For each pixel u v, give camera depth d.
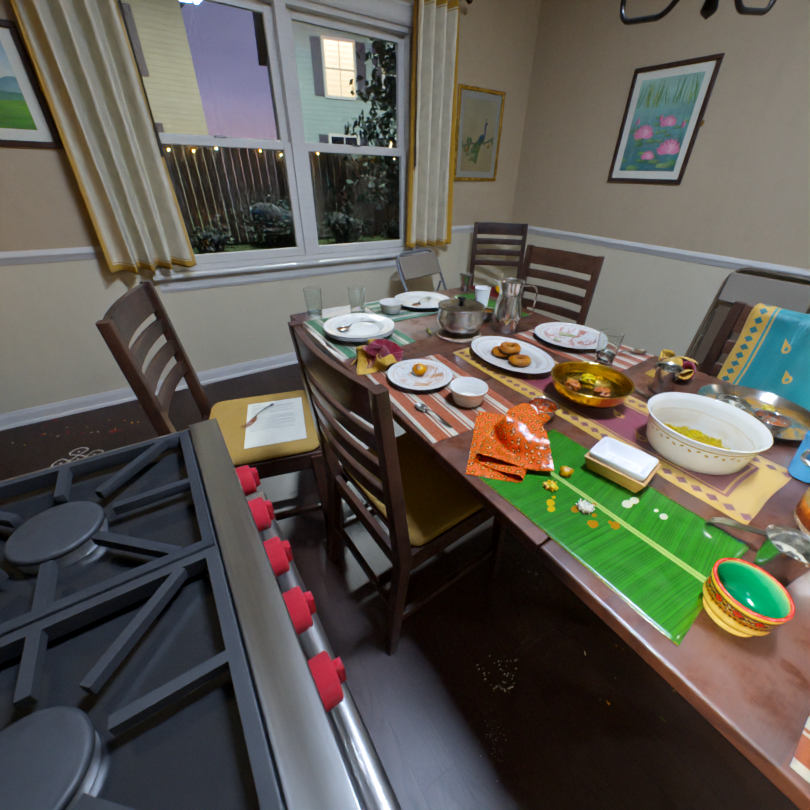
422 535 1.007
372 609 1.294
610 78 2.504
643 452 0.795
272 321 2.684
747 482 0.794
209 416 1.538
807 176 1.895
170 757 0.311
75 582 0.438
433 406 1.017
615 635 1.242
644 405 1.052
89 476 0.586
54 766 0.285
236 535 0.494
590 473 0.805
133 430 2.121
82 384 2.224
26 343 2.005
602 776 0.949
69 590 0.430
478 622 1.266
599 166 2.715
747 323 1.218
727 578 0.571
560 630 1.251
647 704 1.081
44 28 1.486
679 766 0.969
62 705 0.339
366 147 2.597
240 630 0.398
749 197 2.095
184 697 0.346
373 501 1.119
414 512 1.069
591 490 0.762
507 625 1.260
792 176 1.938
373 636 1.219
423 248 2.887
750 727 0.439
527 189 3.264
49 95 1.624
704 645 0.515
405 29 2.360
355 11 2.158
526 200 3.303
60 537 0.458
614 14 2.388
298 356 0.994
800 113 1.857
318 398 0.941
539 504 0.725
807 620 0.548
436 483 1.170
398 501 0.836
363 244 2.857
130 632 0.363
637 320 2.789
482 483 0.772
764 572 0.538
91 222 1.938
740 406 1.021
